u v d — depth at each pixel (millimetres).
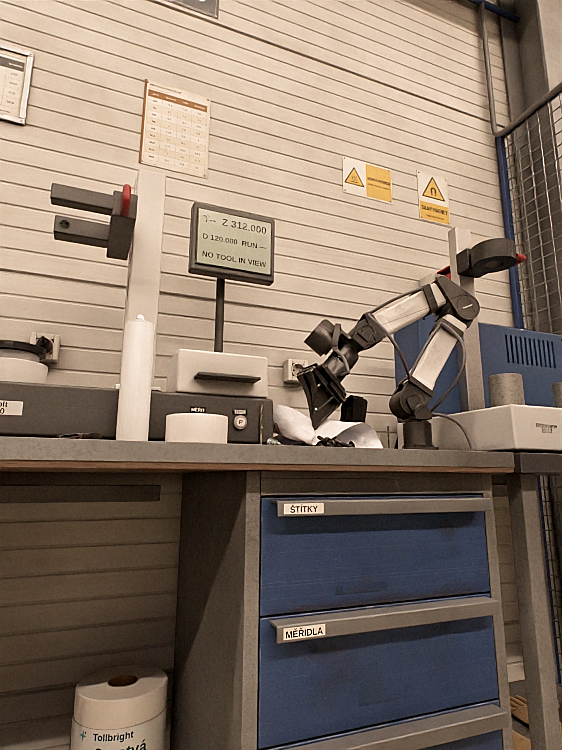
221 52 1655
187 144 1535
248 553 767
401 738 768
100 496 1158
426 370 1099
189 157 1529
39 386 800
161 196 1216
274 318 1535
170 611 1255
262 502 792
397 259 1773
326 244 1666
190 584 1090
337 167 1750
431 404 1361
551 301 2002
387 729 791
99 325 1326
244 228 1310
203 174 1536
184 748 1015
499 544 1699
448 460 899
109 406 835
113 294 1357
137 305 1140
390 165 1851
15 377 905
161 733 999
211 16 1666
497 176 2074
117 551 1235
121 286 1374
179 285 1436
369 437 1007
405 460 863
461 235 1486
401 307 1123
